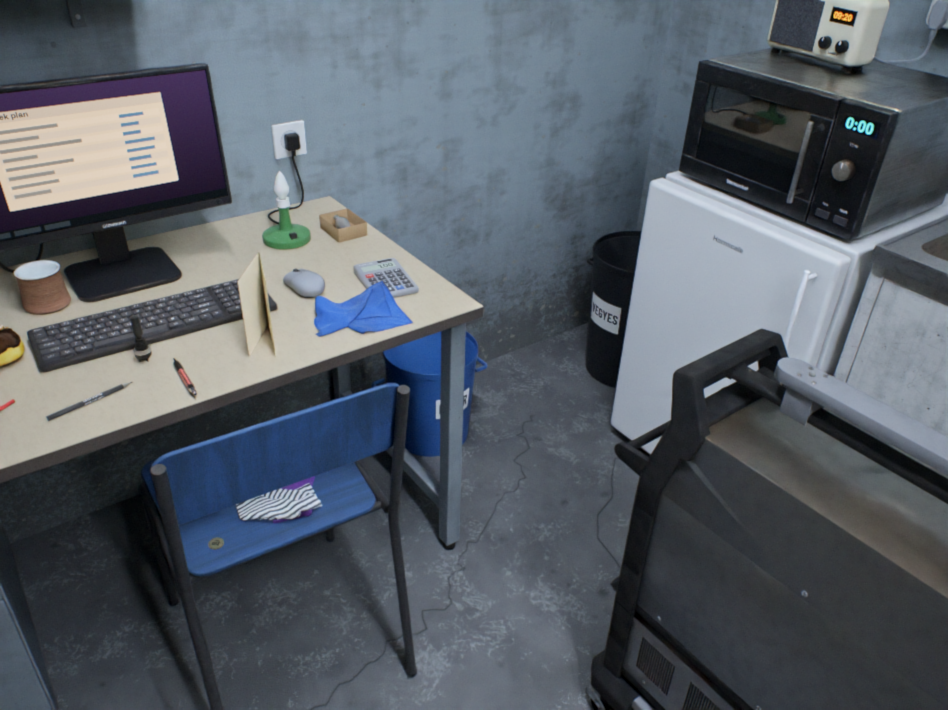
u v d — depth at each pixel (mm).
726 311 1937
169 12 1673
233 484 1286
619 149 2695
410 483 2266
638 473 1362
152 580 1949
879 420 1109
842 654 1122
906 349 1671
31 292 1527
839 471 1188
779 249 1760
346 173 2106
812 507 1122
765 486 1173
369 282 1679
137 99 1538
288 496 1550
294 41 1858
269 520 1520
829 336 1797
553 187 2593
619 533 2129
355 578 1973
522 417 2540
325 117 1995
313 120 1979
